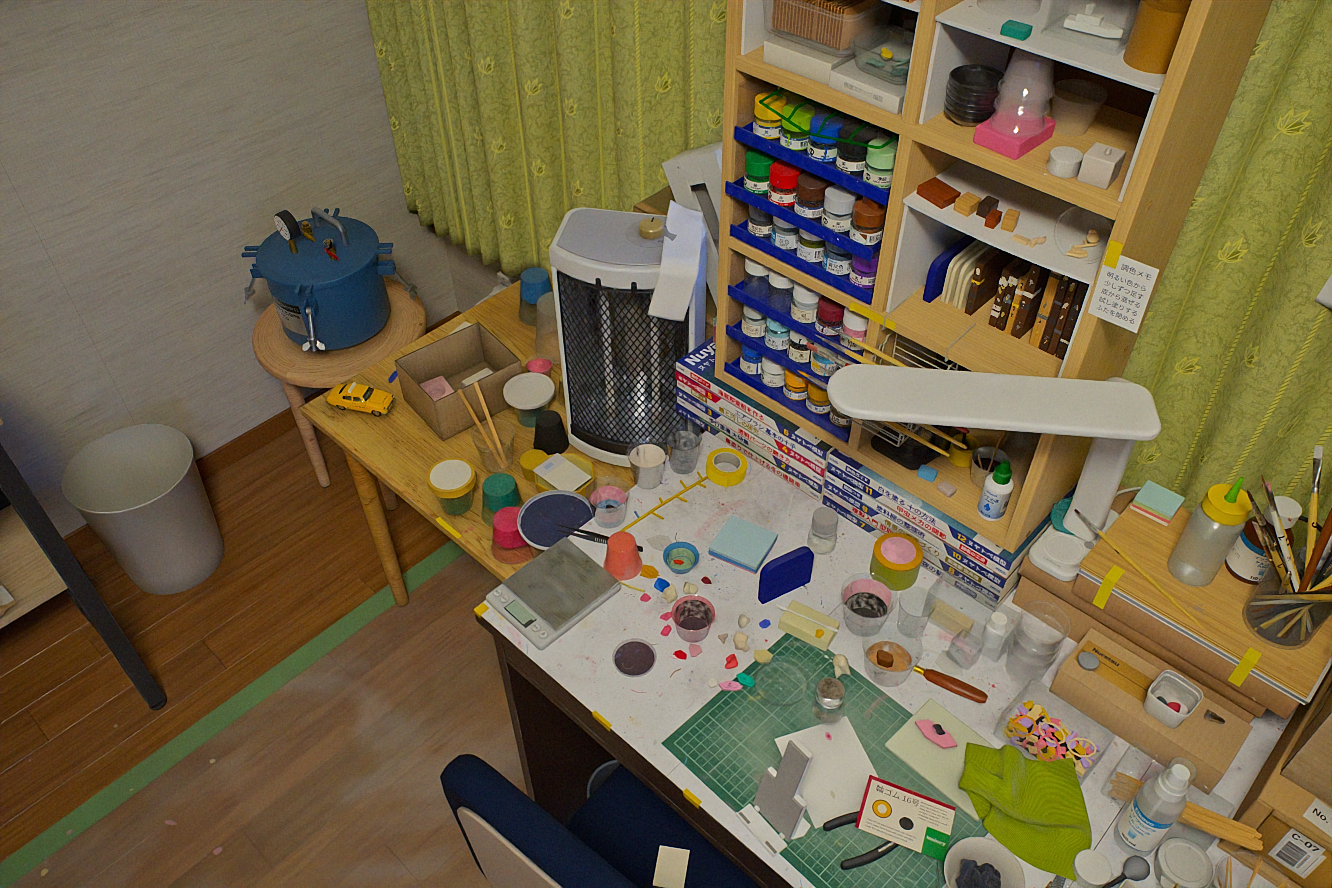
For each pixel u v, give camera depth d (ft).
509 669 4.369
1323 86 3.346
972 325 3.606
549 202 6.465
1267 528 3.245
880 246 3.565
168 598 6.973
